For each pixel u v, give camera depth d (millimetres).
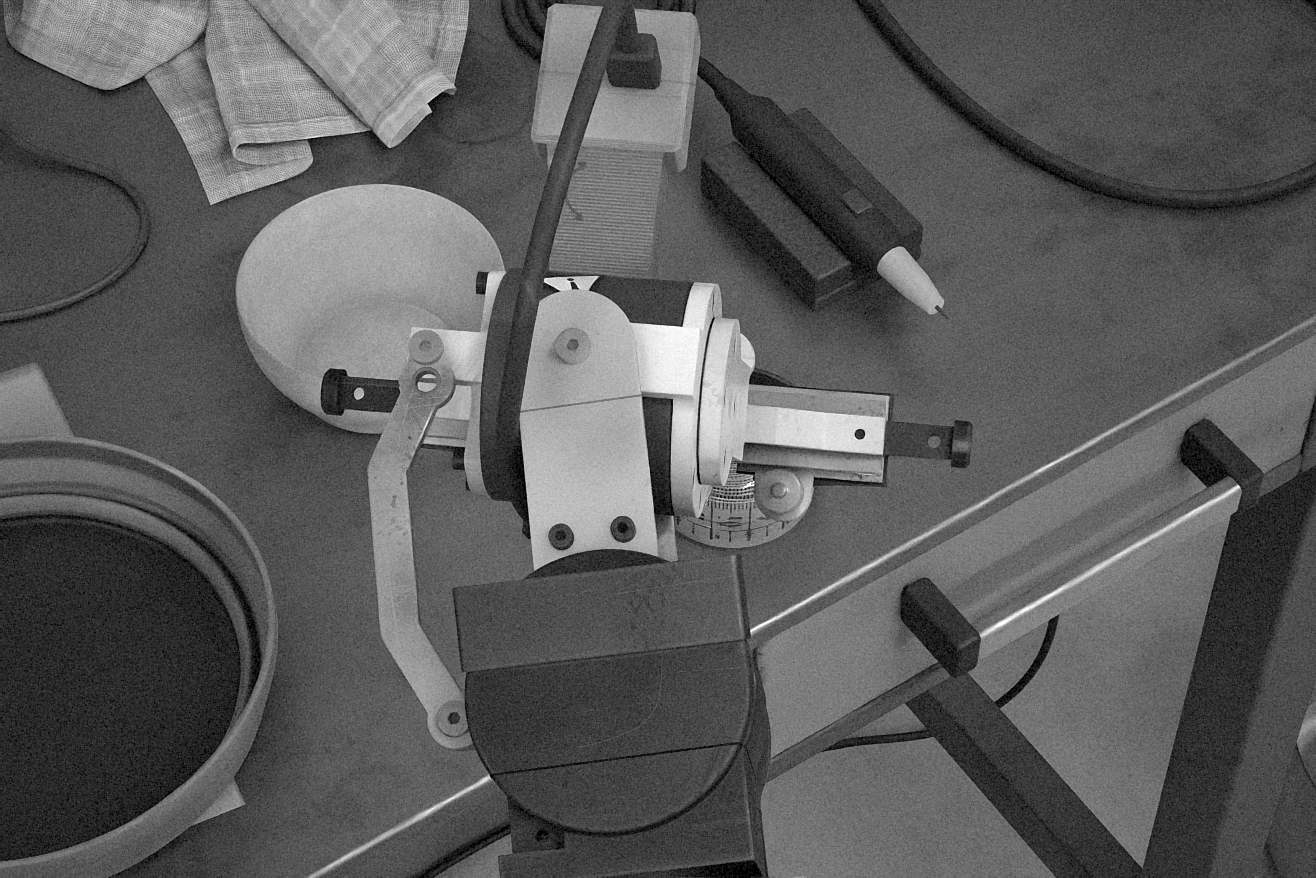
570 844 648
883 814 2003
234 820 1008
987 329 1148
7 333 1144
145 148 1207
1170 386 1130
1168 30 1254
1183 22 1257
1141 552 1187
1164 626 2101
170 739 1022
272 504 1093
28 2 1235
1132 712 2055
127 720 1026
